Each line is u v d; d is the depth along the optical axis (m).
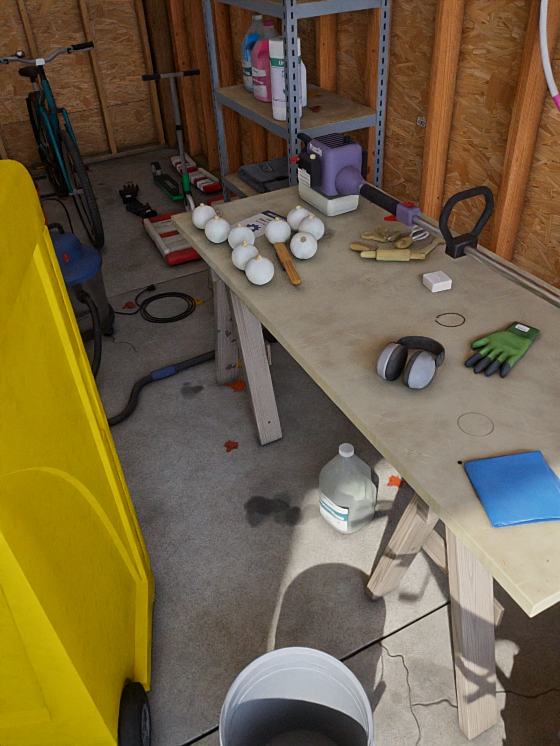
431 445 1.264
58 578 1.087
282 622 1.770
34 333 1.061
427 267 1.843
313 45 2.943
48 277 1.136
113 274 3.457
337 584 1.858
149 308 3.153
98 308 2.828
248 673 1.305
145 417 2.496
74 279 2.643
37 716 1.232
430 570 1.879
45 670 1.110
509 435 1.276
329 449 2.303
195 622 1.784
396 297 1.719
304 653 1.332
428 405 1.361
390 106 2.568
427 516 1.246
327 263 1.893
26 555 0.949
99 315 2.848
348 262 1.892
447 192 2.420
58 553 1.103
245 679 1.305
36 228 1.093
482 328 1.581
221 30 3.668
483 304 1.669
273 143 3.665
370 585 1.762
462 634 1.351
